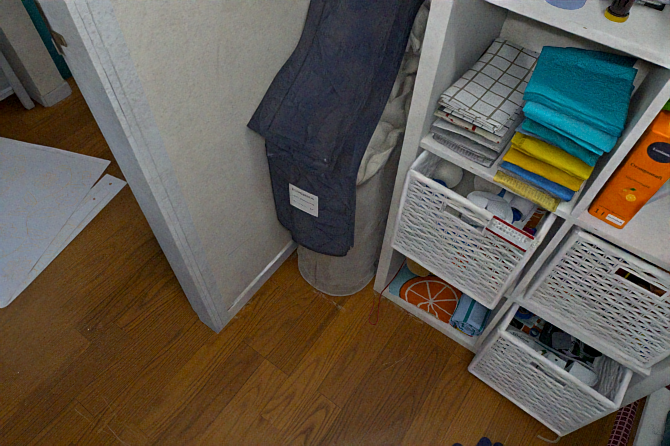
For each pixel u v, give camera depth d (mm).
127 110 769
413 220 1131
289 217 1243
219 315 1453
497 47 1037
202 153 1008
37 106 2128
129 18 702
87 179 1873
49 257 1656
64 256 1666
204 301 1325
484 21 971
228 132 1048
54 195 1822
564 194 876
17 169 1894
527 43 1134
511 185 927
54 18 651
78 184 1855
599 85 849
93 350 1468
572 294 1069
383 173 1263
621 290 969
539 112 812
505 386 1394
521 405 1357
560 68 866
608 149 784
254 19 934
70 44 678
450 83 989
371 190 1247
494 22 1045
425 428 1362
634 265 905
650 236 882
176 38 795
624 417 1364
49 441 1309
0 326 1504
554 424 1303
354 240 1351
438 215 1058
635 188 809
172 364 1450
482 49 1075
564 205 920
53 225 1736
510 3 705
